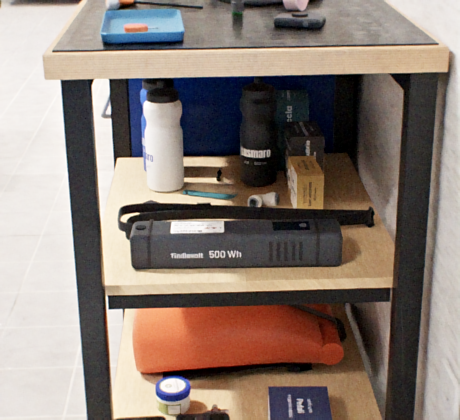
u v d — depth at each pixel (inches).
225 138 79.41
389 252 60.09
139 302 56.52
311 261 57.68
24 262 110.08
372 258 59.23
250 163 71.28
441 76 52.89
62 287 103.64
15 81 197.36
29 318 96.83
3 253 112.63
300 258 57.56
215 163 77.60
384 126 69.44
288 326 69.56
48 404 81.71
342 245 57.59
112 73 49.32
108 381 56.63
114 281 56.49
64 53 49.05
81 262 53.64
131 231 58.17
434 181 55.03
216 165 77.10
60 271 107.60
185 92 77.81
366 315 79.07
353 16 58.21
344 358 75.01
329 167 76.29
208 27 55.15
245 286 56.42
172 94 68.66
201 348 69.99
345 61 49.59
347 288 56.78
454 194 50.77
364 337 80.32
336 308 83.19
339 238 57.16
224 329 69.54
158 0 65.35
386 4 62.53
